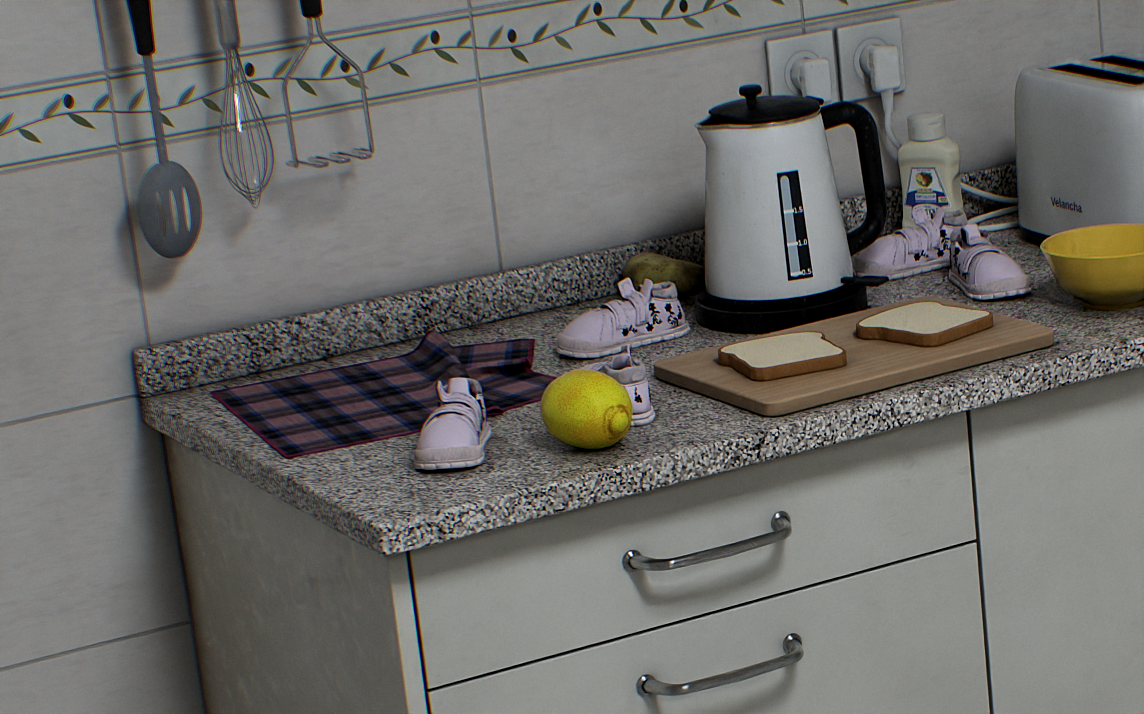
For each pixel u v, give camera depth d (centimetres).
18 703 351.3
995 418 336.3
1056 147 371.7
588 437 313.9
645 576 319.5
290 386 348.3
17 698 351.1
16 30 335.4
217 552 346.5
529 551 312.5
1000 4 394.3
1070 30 400.1
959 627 339.8
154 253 348.0
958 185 382.6
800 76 378.9
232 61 341.1
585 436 313.8
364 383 346.9
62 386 346.1
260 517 332.5
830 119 357.5
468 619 310.8
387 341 361.7
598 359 348.6
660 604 321.1
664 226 378.0
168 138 346.0
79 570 351.5
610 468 310.7
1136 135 360.9
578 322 349.9
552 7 364.9
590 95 369.6
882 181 362.7
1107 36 403.1
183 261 349.8
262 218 353.2
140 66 342.9
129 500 352.6
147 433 352.0
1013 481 339.2
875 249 370.7
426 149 361.0
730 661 326.6
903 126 391.2
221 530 343.8
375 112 357.1
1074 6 399.7
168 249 341.9
